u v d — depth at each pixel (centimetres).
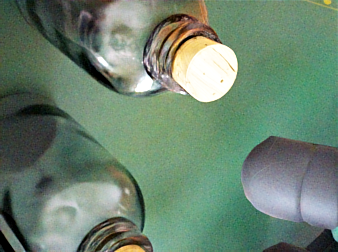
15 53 30.5
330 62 37.6
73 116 32.6
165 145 35.1
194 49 22.1
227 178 37.3
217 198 37.4
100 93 32.8
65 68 31.7
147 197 35.6
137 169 34.9
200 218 37.4
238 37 34.8
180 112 34.8
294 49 36.4
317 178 12.1
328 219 12.1
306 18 36.1
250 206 38.5
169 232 36.9
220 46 22.1
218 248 38.5
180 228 37.1
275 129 37.5
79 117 32.7
